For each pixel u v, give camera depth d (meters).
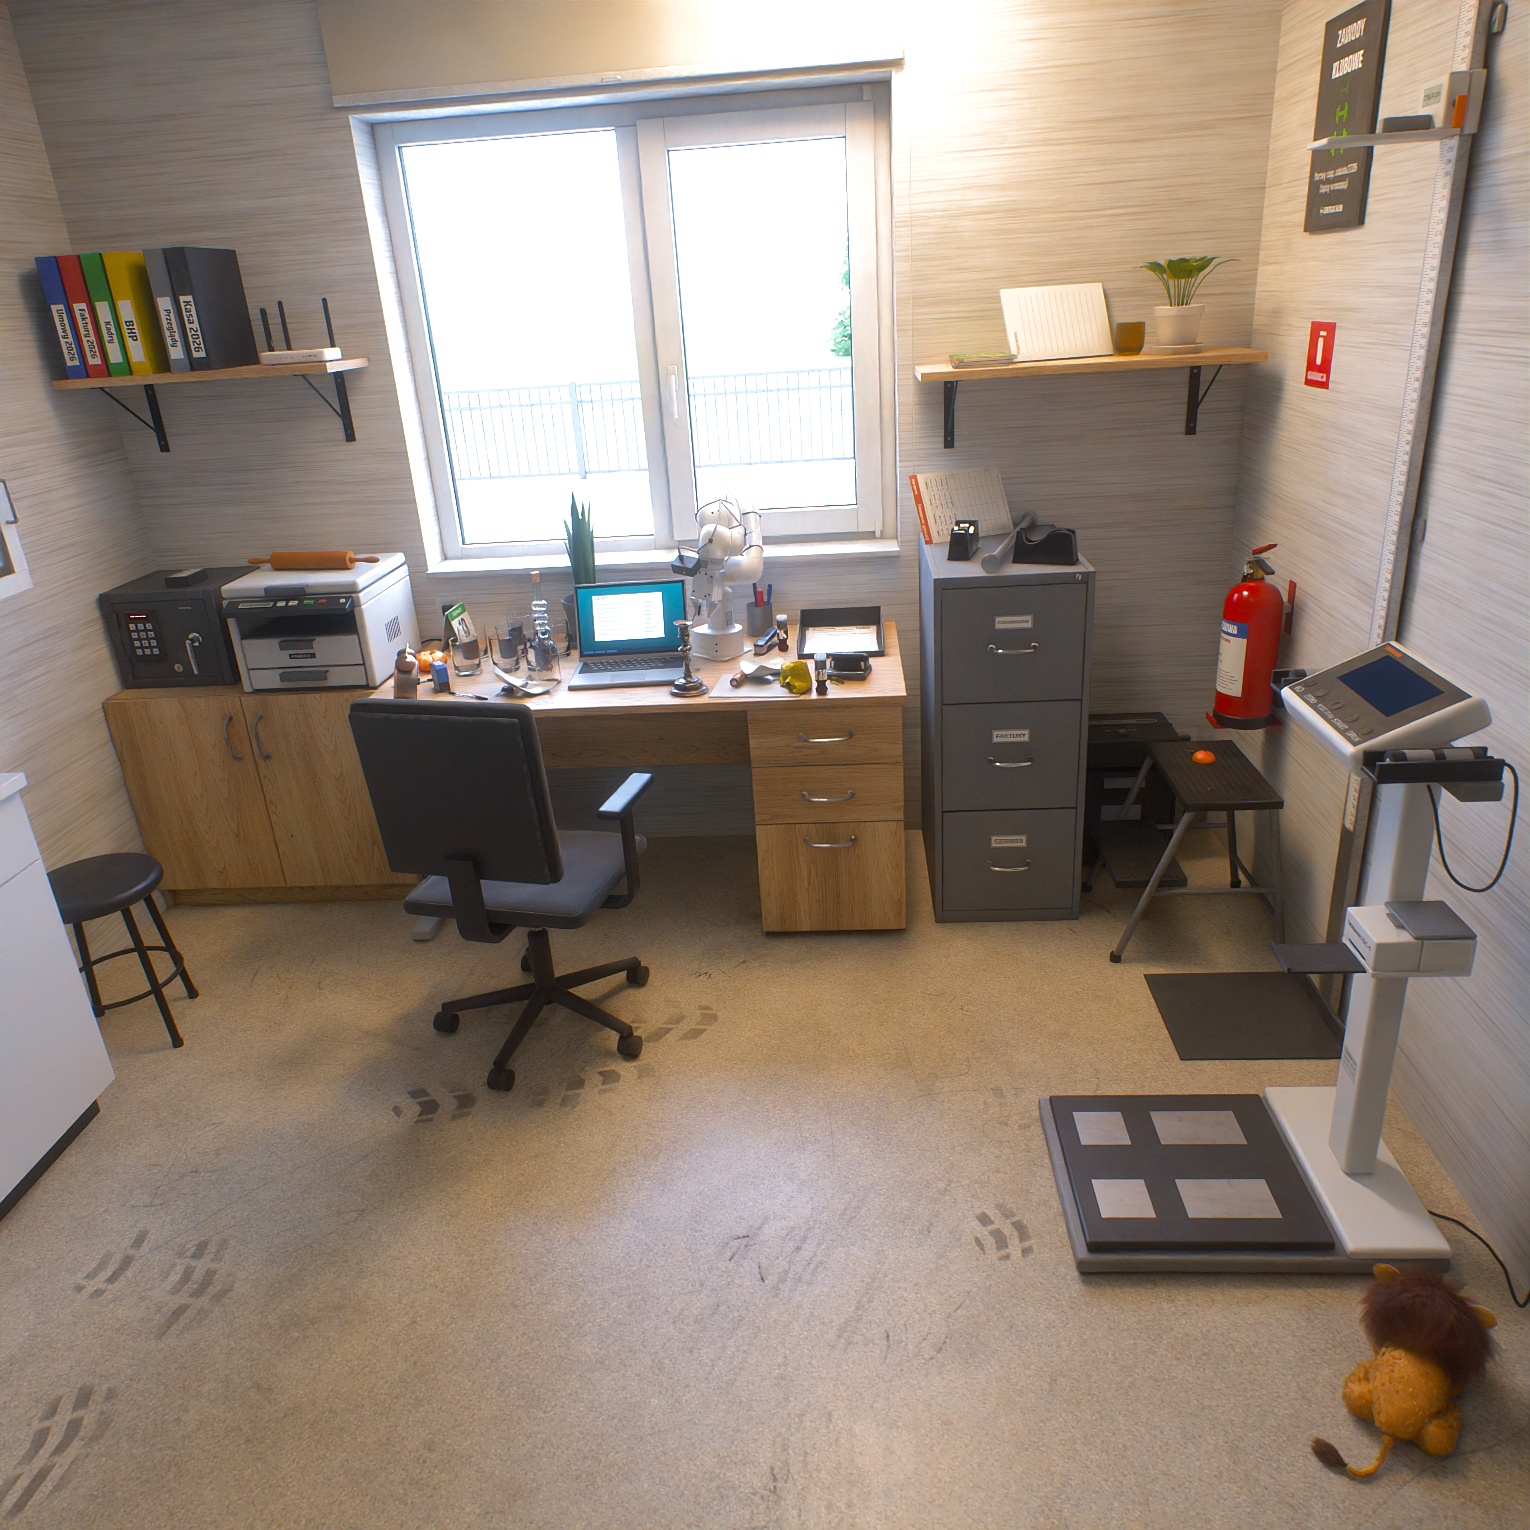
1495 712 2.062
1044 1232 2.219
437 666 3.189
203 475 3.581
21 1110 2.412
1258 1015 2.804
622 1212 2.337
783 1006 2.976
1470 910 2.169
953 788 3.148
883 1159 2.432
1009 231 3.170
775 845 3.161
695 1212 2.324
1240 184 3.089
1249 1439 1.803
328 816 3.503
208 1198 2.450
